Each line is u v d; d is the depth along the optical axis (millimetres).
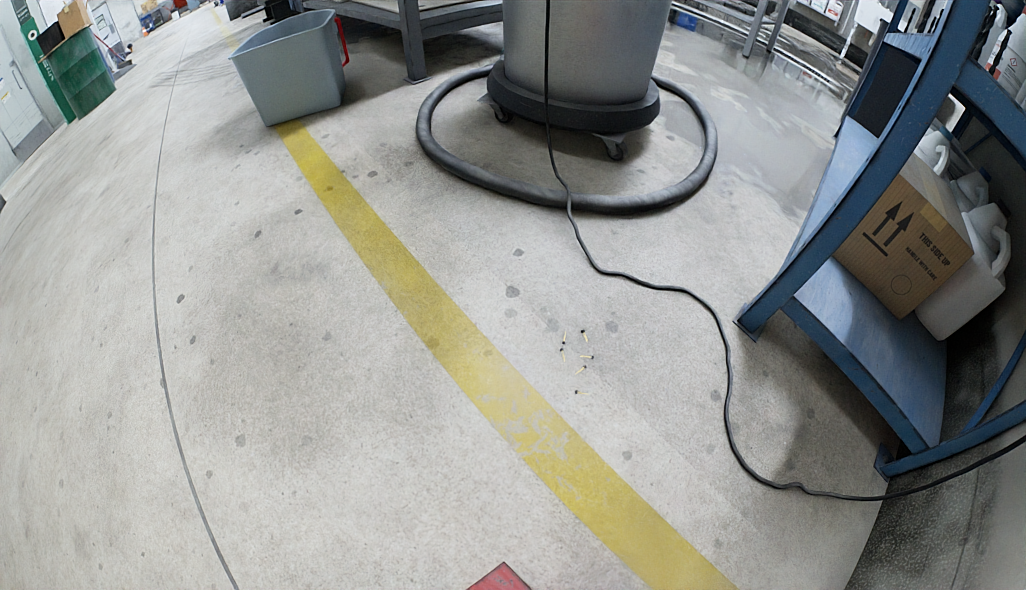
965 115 450
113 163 923
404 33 868
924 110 159
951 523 150
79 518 256
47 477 268
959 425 235
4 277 568
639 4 497
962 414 239
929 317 360
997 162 286
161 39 3848
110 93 1889
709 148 767
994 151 300
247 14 2470
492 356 497
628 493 390
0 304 487
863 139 794
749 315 499
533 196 648
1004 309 212
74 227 700
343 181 713
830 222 319
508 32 650
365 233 625
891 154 215
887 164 224
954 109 573
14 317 467
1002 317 213
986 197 266
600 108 675
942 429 273
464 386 471
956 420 248
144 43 4977
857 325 386
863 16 1830
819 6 2366
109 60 3030
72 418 361
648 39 573
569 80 645
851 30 2068
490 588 276
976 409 210
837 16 2261
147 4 8035
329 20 738
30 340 435
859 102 834
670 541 350
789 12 2818
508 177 667
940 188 308
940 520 173
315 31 698
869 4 1675
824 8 2338
